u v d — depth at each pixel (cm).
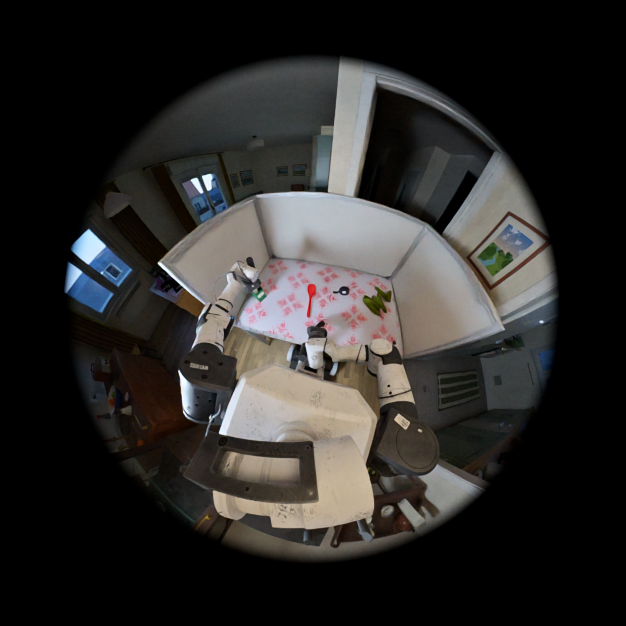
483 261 32.4
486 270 31.0
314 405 13.9
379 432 13.1
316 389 16.8
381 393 22.7
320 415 12.8
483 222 26.3
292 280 95.9
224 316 36.8
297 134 131.4
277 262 107.7
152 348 116.0
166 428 31.0
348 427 11.8
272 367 19.0
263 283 94.0
